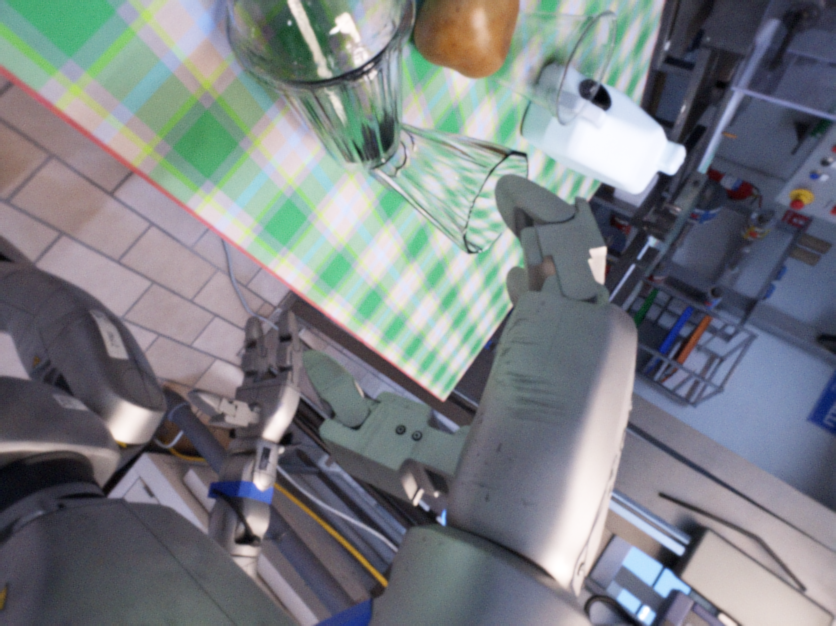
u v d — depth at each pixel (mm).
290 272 403
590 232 167
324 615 1151
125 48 226
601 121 530
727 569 1027
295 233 383
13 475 338
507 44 365
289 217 368
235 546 488
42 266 998
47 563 262
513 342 137
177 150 271
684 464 1295
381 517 2393
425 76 407
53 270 1019
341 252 445
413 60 385
